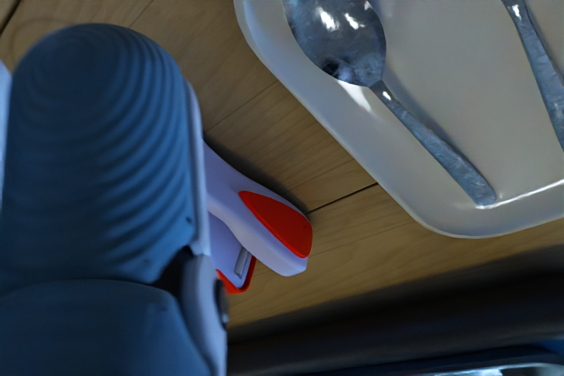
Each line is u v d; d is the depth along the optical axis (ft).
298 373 1.021
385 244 0.778
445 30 0.455
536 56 0.424
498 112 0.517
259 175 0.699
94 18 0.537
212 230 0.726
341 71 0.486
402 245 0.771
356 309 0.978
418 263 0.803
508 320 0.711
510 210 0.626
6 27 0.572
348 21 0.459
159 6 0.509
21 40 0.582
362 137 0.569
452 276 0.814
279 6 0.462
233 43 0.528
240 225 0.629
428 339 0.796
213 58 0.549
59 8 0.535
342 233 0.776
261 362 1.059
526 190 0.602
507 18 0.436
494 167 0.581
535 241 0.701
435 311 0.805
